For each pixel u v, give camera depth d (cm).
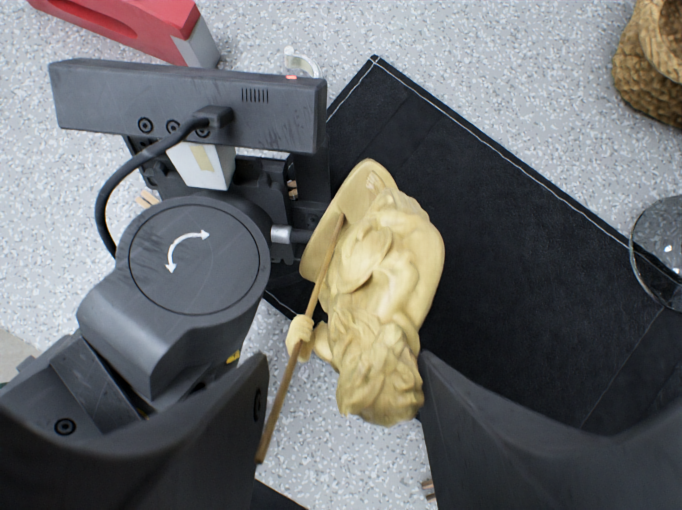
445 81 45.2
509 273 42.4
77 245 43.1
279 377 41.6
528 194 43.4
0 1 46.3
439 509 12.5
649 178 44.0
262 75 23.9
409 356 13.2
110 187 20.9
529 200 43.3
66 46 45.7
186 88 22.8
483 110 44.9
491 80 45.3
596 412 40.8
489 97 45.0
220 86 22.6
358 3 46.3
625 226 43.4
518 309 42.0
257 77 23.3
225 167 26.5
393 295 14.0
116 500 5.9
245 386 11.9
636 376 41.2
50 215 43.5
